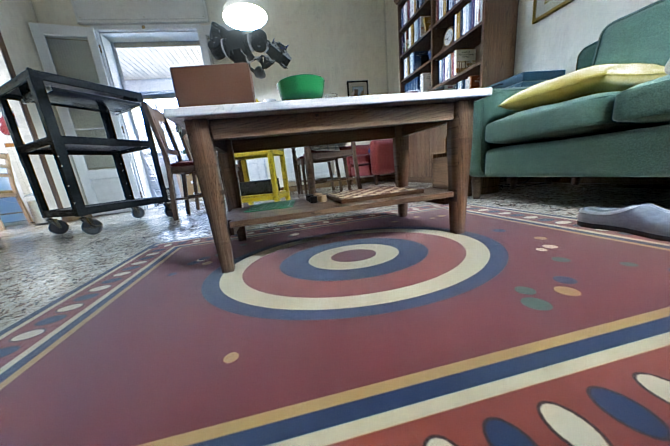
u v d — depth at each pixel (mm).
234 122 662
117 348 436
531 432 237
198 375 354
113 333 485
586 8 1535
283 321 461
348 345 380
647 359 300
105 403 324
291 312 489
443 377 306
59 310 612
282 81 673
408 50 2858
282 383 324
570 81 969
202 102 631
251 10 2420
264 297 562
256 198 1804
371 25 3780
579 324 370
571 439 227
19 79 1567
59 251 1348
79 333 498
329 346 382
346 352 366
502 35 1932
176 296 618
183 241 1229
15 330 539
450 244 769
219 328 462
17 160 3313
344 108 694
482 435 239
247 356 381
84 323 536
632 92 772
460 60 2236
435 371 316
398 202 792
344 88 3900
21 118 2742
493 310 425
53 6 3059
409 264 654
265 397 306
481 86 1990
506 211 1107
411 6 2718
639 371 286
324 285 588
